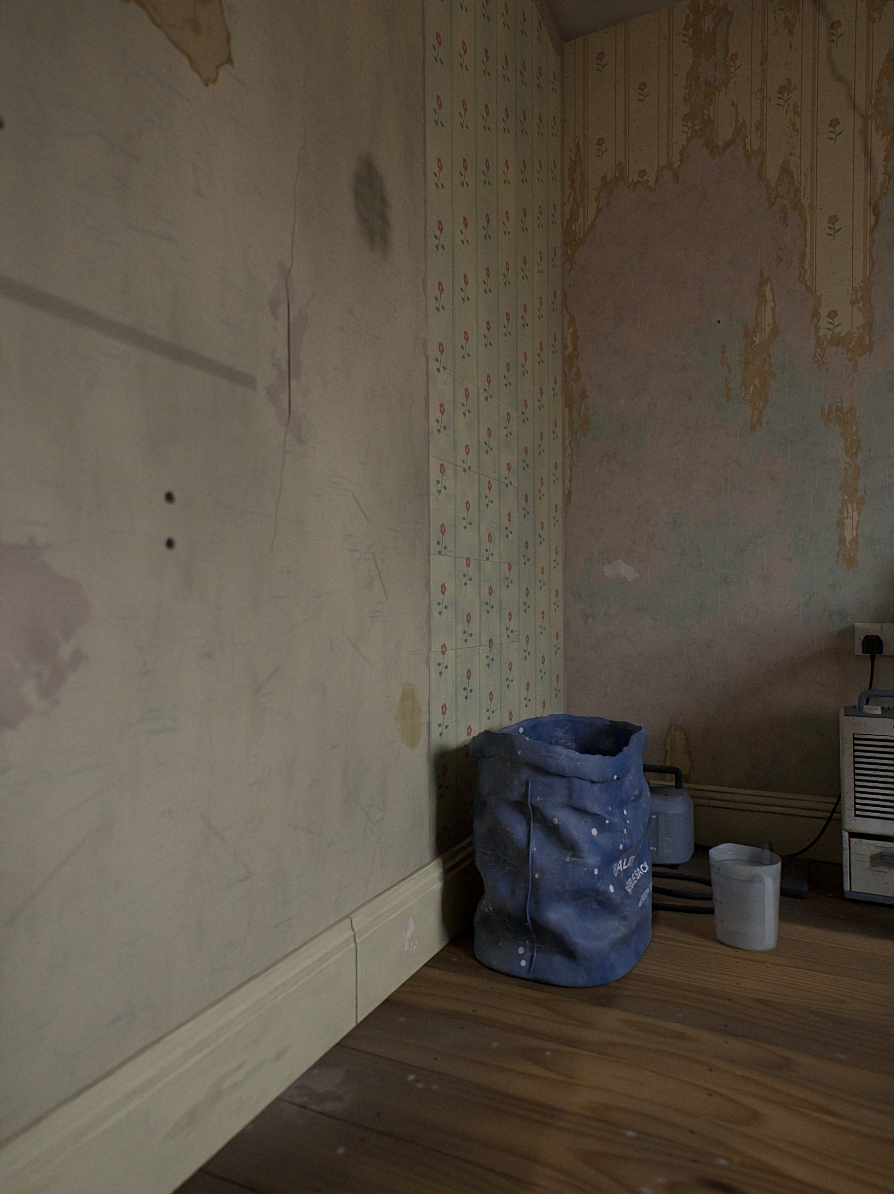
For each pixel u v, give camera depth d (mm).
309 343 1321
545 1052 1301
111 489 956
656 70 2465
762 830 2302
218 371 1125
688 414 2416
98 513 939
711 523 2385
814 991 1506
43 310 880
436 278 1748
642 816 1682
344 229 1421
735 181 2363
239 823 1154
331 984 1319
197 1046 1050
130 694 979
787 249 2300
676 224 2435
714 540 2381
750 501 2338
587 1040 1335
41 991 872
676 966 1603
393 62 1589
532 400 2304
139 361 998
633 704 2486
